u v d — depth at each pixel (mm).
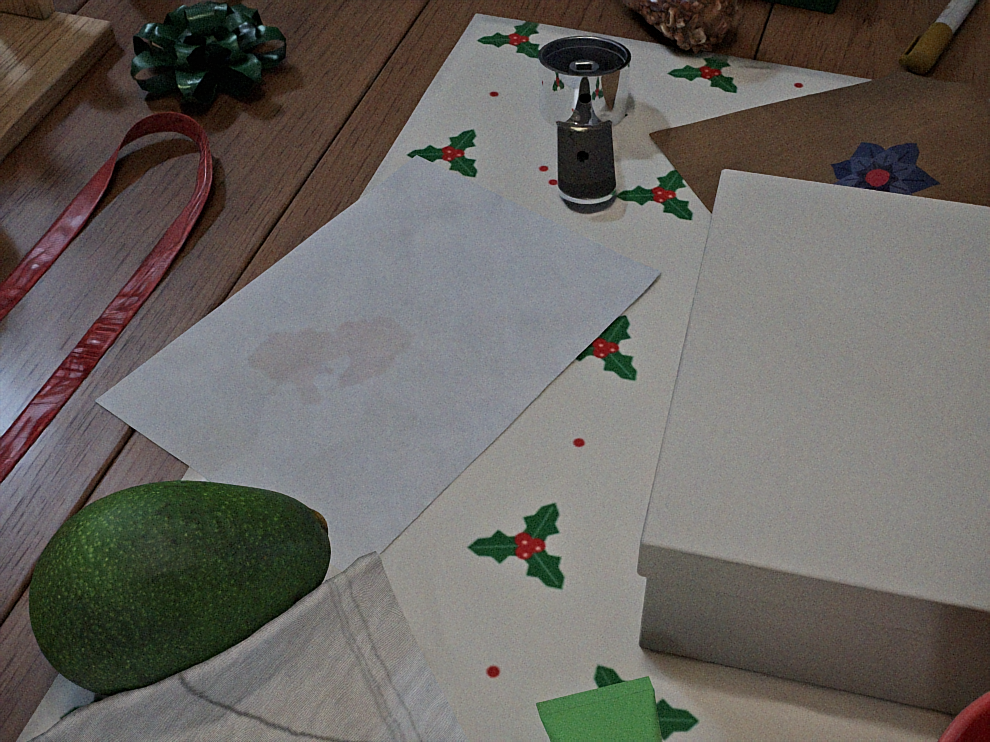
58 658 413
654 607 436
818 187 526
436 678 451
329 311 577
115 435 530
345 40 729
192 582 408
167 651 409
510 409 535
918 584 394
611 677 450
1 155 654
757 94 687
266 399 541
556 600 472
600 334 565
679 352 557
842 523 410
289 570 429
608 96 654
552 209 624
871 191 524
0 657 459
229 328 571
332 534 493
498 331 566
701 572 410
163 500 421
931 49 690
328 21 743
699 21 693
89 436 530
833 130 648
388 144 662
